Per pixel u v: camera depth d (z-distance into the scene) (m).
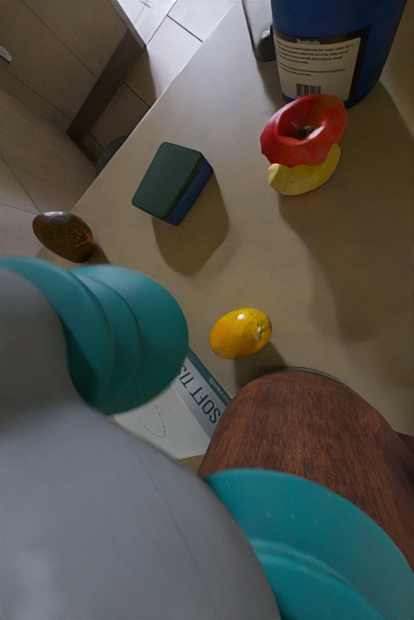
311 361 0.213
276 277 0.220
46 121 1.183
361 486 0.083
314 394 0.140
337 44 0.133
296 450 0.097
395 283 0.178
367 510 0.074
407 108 0.164
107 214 0.319
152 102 1.124
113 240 0.319
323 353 0.207
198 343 0.270
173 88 0.251
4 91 1.036
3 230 0.437
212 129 0.235
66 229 0.277
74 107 1.212
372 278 0.184
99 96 1.215
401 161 0.169
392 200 0.173
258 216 0.222
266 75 0.206
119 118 1.233
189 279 0.266
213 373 0.264
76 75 1.097
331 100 0.131
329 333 0.203
